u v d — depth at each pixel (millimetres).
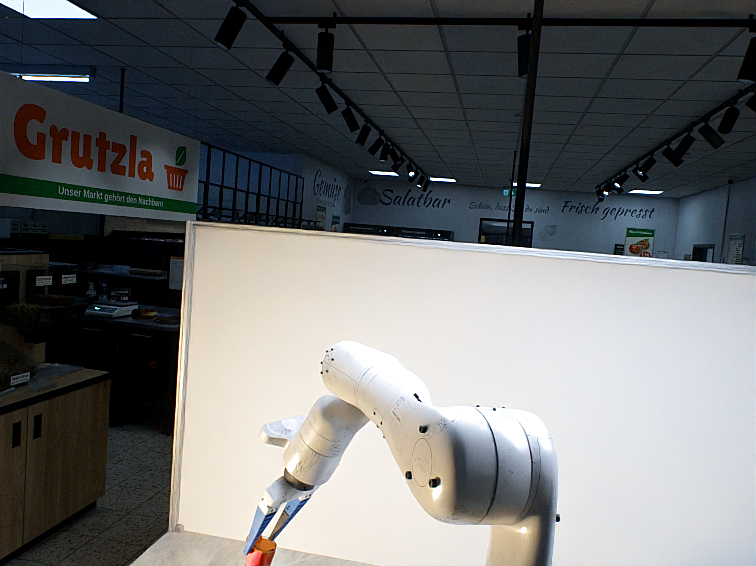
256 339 1686
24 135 3292
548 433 475
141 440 4671
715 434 1476
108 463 4186
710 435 1478
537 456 453
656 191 12424
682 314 1475
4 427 2745
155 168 4536
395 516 1640
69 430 3176
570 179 11676
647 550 1521
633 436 1512
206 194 7573
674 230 13517
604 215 13808
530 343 1546
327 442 780
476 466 432
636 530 1524
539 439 463
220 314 1702
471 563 1608
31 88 3308
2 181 3177
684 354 1479
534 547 451
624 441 1517
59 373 3344
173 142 4743
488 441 444
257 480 1709
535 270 1534
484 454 438
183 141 4886
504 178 12410
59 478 3136
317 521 1682
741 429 1464
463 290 1571
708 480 1485
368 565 1654
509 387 1563
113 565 2968
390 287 1606
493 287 1556
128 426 4960
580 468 1541
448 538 1615
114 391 4891
